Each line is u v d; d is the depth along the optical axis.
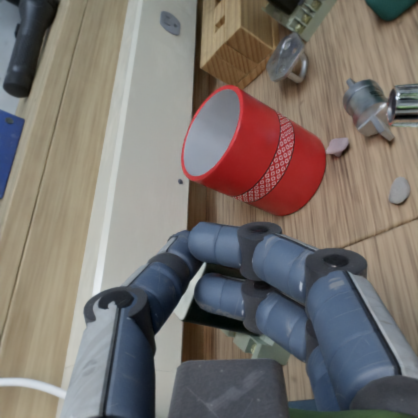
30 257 0.329
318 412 0.069
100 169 0.398
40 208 0.350
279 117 0.323
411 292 0.251
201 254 0.154
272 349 0.301
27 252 0.329
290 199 0.338
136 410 0.091
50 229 0.348
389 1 0.312
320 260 0.121
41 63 0.496
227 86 0.323
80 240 0.361
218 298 0.159
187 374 0.053
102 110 0.435
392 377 0.077
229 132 0.372
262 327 0.146
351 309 0.097
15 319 0.305
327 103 0.365
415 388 0.075
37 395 0.294
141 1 0.488
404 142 0.289
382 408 0.072
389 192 0.286
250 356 0.345
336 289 0.106
